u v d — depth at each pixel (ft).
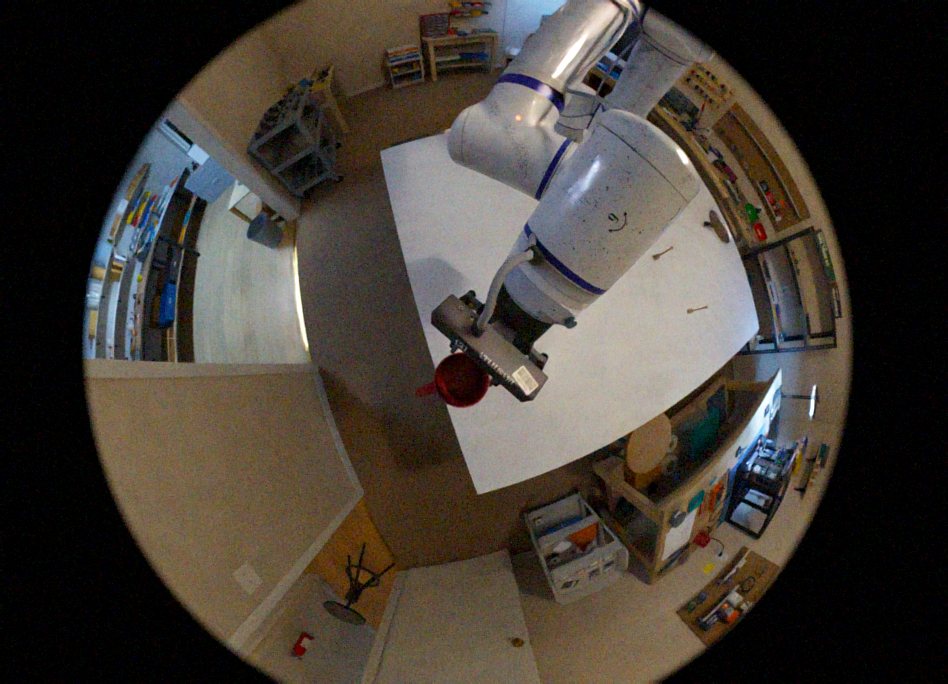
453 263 2.197
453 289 2.182
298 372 4.174
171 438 0.970
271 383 3.282
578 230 0.471
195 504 0.916
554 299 0.621
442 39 3.353
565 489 4.873
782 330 2.447
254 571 1.112
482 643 1.873
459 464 4.908
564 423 2.117
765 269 2.476
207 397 1.786
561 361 2.150
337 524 3.336
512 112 0.586
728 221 2.806
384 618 2.750
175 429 1.080
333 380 4.992
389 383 5.000
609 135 0.312
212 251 5.213
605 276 0.529
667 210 0.345
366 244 5.181
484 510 4.838
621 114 0.264
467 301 0.956
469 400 1.232
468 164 0.817
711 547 1.683
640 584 2.138
